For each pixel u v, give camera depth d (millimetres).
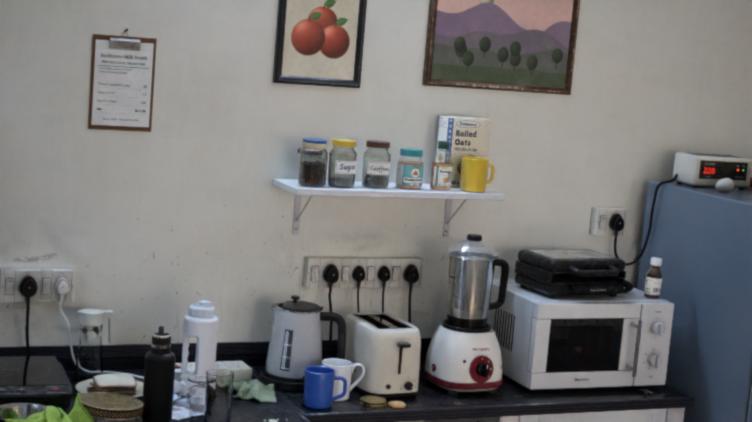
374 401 3446
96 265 3538
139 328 3613
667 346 3845
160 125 3548
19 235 3444
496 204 3998
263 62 3635
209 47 3568
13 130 3396
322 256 3795
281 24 3622
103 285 3554
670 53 4163
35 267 3473
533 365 3680
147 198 3565
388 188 3689
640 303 3789
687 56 4191
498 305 3718
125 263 3569
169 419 3154
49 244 3479
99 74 3455
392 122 3818
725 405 3775
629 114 4138
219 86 3596
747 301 3697
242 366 3592
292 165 3716
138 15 3478
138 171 3543
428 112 3859
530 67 3962
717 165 4020
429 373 3675
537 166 4034
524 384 3720
